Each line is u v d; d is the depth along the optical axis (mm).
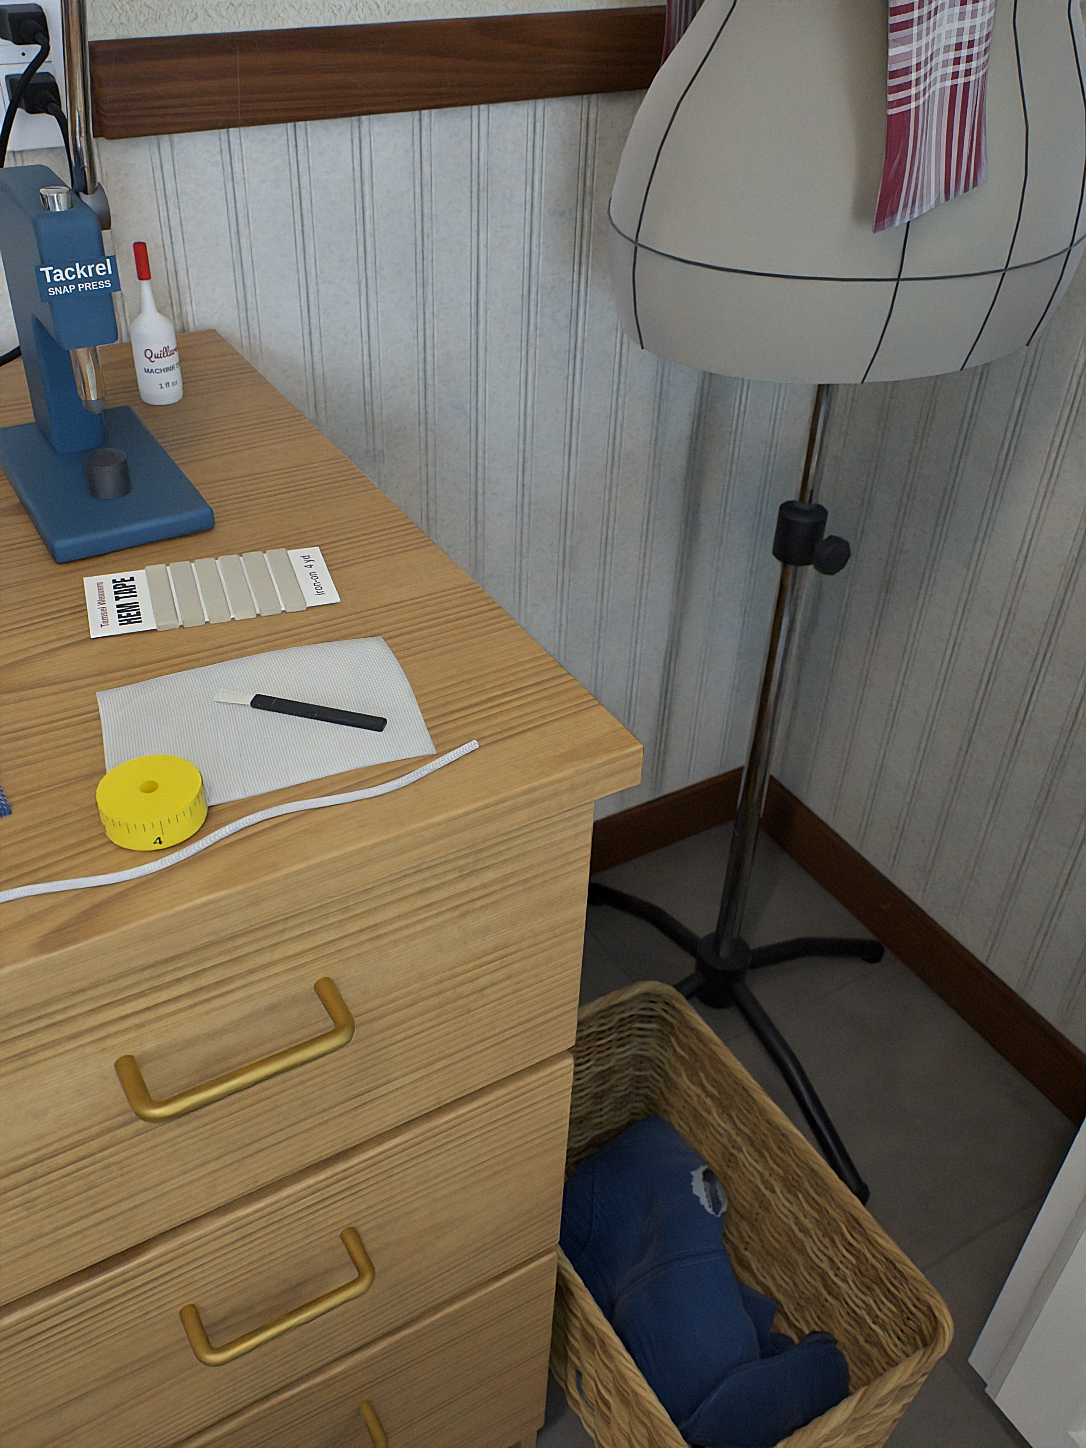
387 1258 745
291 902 528
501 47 976
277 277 998
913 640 1357
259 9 888
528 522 1261
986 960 1402
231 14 881
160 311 966
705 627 1480
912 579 1332
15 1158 545
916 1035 1431
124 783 529
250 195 953
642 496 1319
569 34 998
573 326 1162
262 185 954
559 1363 1081
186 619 651
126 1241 614
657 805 1600
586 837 624
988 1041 1420
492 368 1143
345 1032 558
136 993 528
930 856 1433
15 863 515
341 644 644
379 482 1148
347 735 586
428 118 990
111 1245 610
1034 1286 930
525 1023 685
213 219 949
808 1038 1423
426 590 689
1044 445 1141
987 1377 1014
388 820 543
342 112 943
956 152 733
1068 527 1144
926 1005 1466
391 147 988
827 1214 1052
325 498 767
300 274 1006
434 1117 697
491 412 1168
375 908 574
